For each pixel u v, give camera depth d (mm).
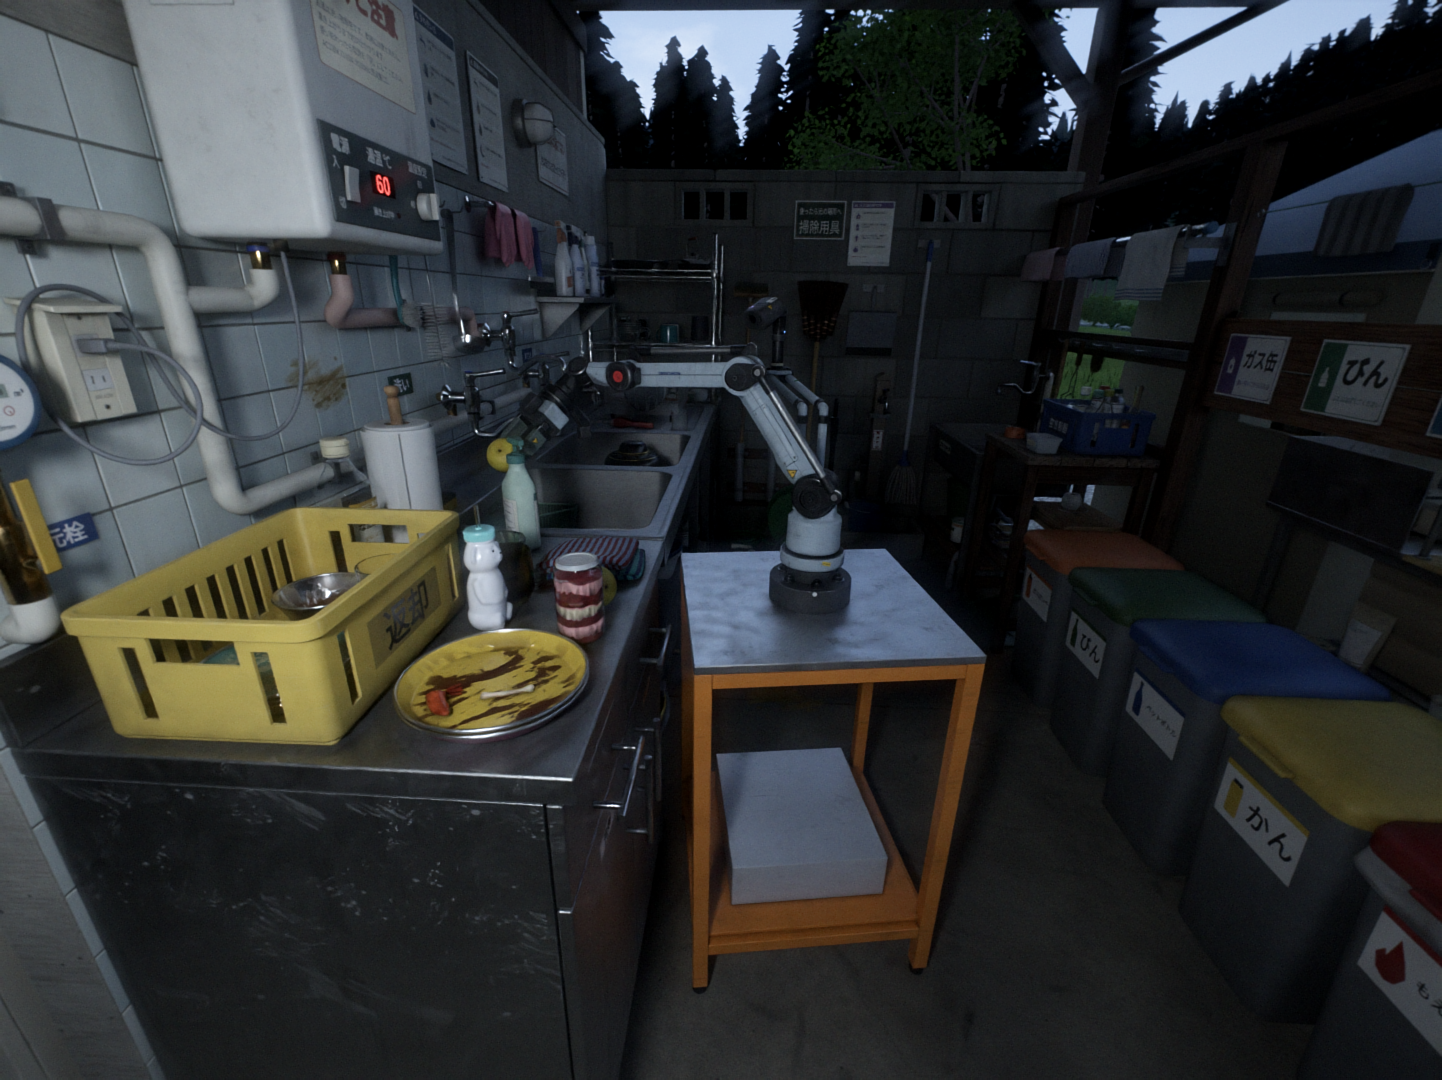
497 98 1818
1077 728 1913
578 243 2322
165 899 727
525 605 985
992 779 1865
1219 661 1409
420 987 756
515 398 1928
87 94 718
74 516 719
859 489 3668
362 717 717
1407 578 1809
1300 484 1835
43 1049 844
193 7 728
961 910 1460
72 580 720
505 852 670
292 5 734
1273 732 1193
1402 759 1109
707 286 3324
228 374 925
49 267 685
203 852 696
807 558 1157
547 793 638
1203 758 1416
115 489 765
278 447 1028
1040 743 2023
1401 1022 955
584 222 2820
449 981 749
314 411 1110
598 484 1797
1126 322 43070
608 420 2398
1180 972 1331
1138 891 1515
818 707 2185
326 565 970
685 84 39502
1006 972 1325
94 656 633
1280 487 1904
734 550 3553
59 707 693
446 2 1526
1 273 642
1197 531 2805
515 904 697
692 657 1032
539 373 1976
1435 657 1732
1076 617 1915
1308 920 1135
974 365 3389
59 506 703
